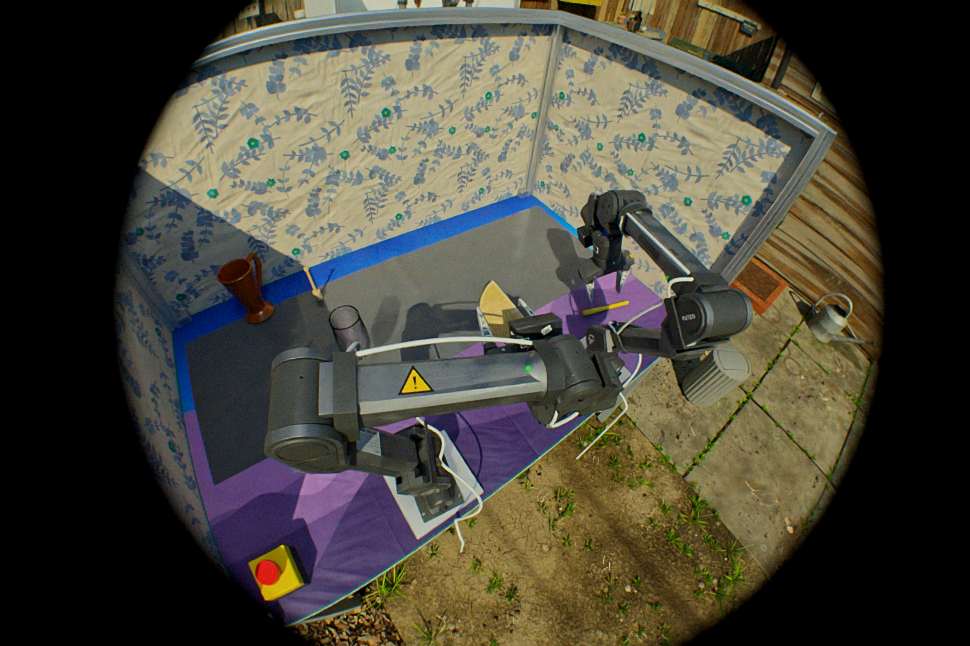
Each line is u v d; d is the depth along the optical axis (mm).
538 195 1252
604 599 1029
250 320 780
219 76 514
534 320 444
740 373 1332
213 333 753
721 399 1595
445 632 940
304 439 243
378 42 654
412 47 702
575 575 1087
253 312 776
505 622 977
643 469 1351
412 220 1044
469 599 1013
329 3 1751
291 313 818
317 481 587
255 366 716
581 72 888
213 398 653
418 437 500
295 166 725
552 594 1046
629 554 1143
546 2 3912
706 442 1444
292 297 850
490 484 622
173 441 534
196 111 526
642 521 1219
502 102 949
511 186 1215
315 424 251
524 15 775
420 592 1009
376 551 528
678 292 455
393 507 577
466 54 787
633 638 955
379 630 916
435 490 487
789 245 2145
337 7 1728
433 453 486
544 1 3899
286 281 883
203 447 588
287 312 819
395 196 949
